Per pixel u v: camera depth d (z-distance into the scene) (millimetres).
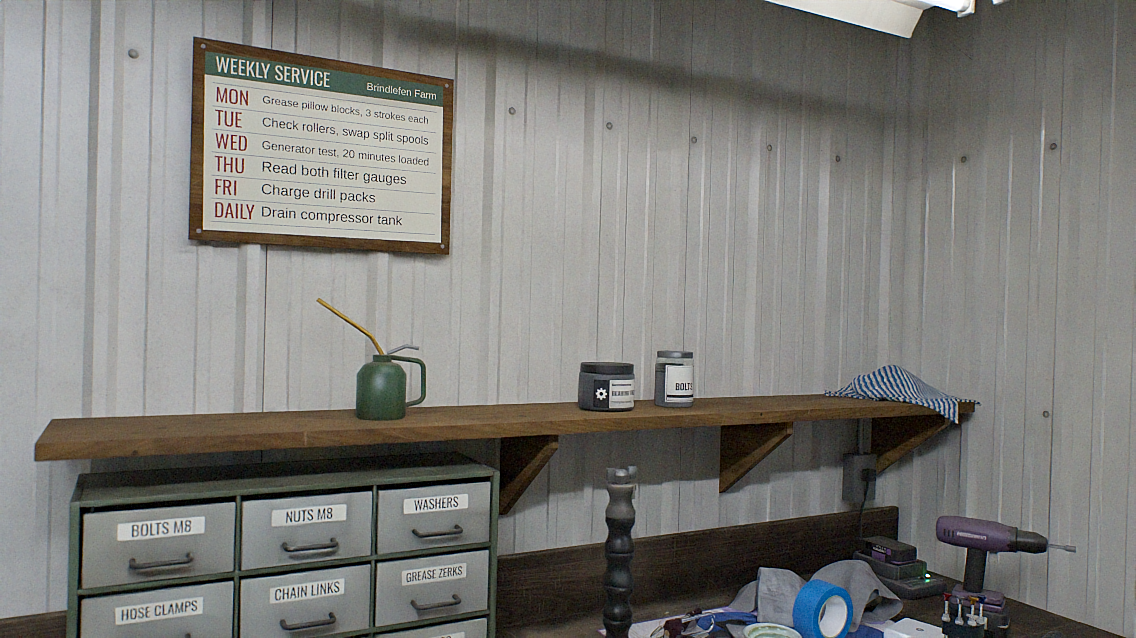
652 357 1843
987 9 2009
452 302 1614
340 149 1482
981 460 2007
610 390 1559
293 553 1236
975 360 2016
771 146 1995
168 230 1378
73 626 1105
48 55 1290
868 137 2147
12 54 1271
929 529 2133
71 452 1087
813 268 2068
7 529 1280
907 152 2188
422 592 1333
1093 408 1772
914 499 2160
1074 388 1812
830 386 2104
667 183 1853
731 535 1905
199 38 1370
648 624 1667
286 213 1440
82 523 1185
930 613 1778
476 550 1451
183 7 1382
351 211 1494
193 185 1370
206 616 1181
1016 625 1721
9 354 1276
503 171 1648
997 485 1965
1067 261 1814
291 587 1236
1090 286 1787
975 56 2023
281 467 1376
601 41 1743
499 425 1378
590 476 1752
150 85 1360
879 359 2181
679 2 1851
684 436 1889
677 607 1773
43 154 1289
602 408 1561
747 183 1962
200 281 1399
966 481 2021
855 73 2124
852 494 2070
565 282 1735
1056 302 1834
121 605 1130
